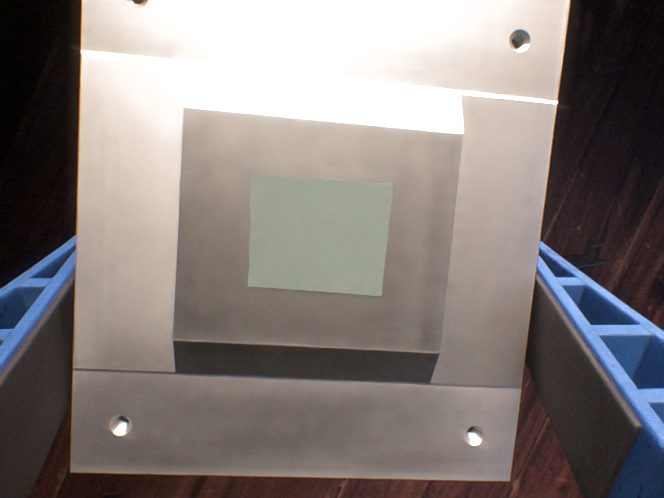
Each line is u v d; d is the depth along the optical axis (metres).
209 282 0.095
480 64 0.100
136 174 0.095
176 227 0.097
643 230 0.498
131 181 0.095
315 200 0.095
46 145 0.429
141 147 0.095
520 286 0.106
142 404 0.101
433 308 0.100
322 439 0.105
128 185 0.095
